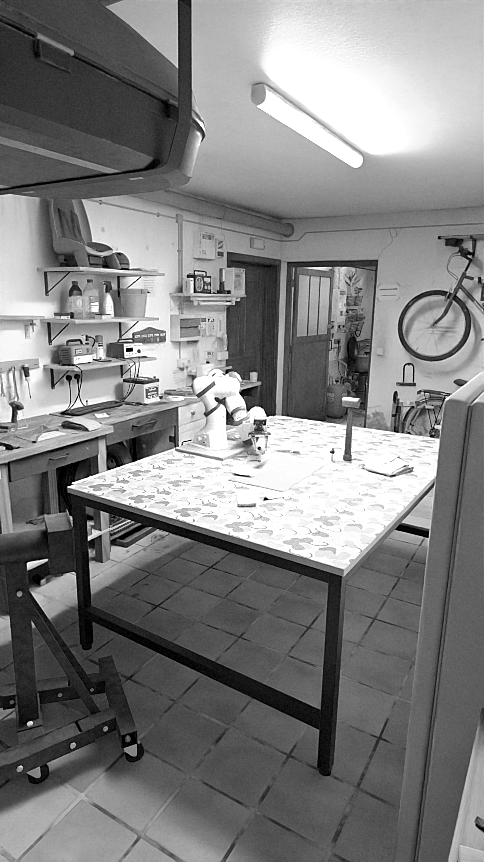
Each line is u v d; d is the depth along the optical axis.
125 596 3.034
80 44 0.992
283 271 6.148
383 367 5.720
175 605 2.953
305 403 6.934
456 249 5.141
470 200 4.696
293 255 5.994
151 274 3.703
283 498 2.286
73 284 3.460
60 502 3.779
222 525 2.005
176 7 1.656
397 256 5.429
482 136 2.889
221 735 2.080
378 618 2.861
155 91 1.184
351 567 1.749
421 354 5.162
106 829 1.705
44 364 3.503
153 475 2.556
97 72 1.044
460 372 5.336
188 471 2.623
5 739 2.045
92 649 2.574
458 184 4.062
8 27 0.878
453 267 5.185
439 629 1.277
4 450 2.694
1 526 2.717
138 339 4.217
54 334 3.539
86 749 2.005
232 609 2.923
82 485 2.406
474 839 0.862
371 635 2.715
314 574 1.769
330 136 2.823
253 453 2.946
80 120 1.053
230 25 1.759
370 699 2.279
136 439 4.320
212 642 2.640
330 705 1.833
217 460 2.809
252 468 2.675
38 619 1.857
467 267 4.827
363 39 1.837
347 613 2.902
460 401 1.154
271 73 2.129
